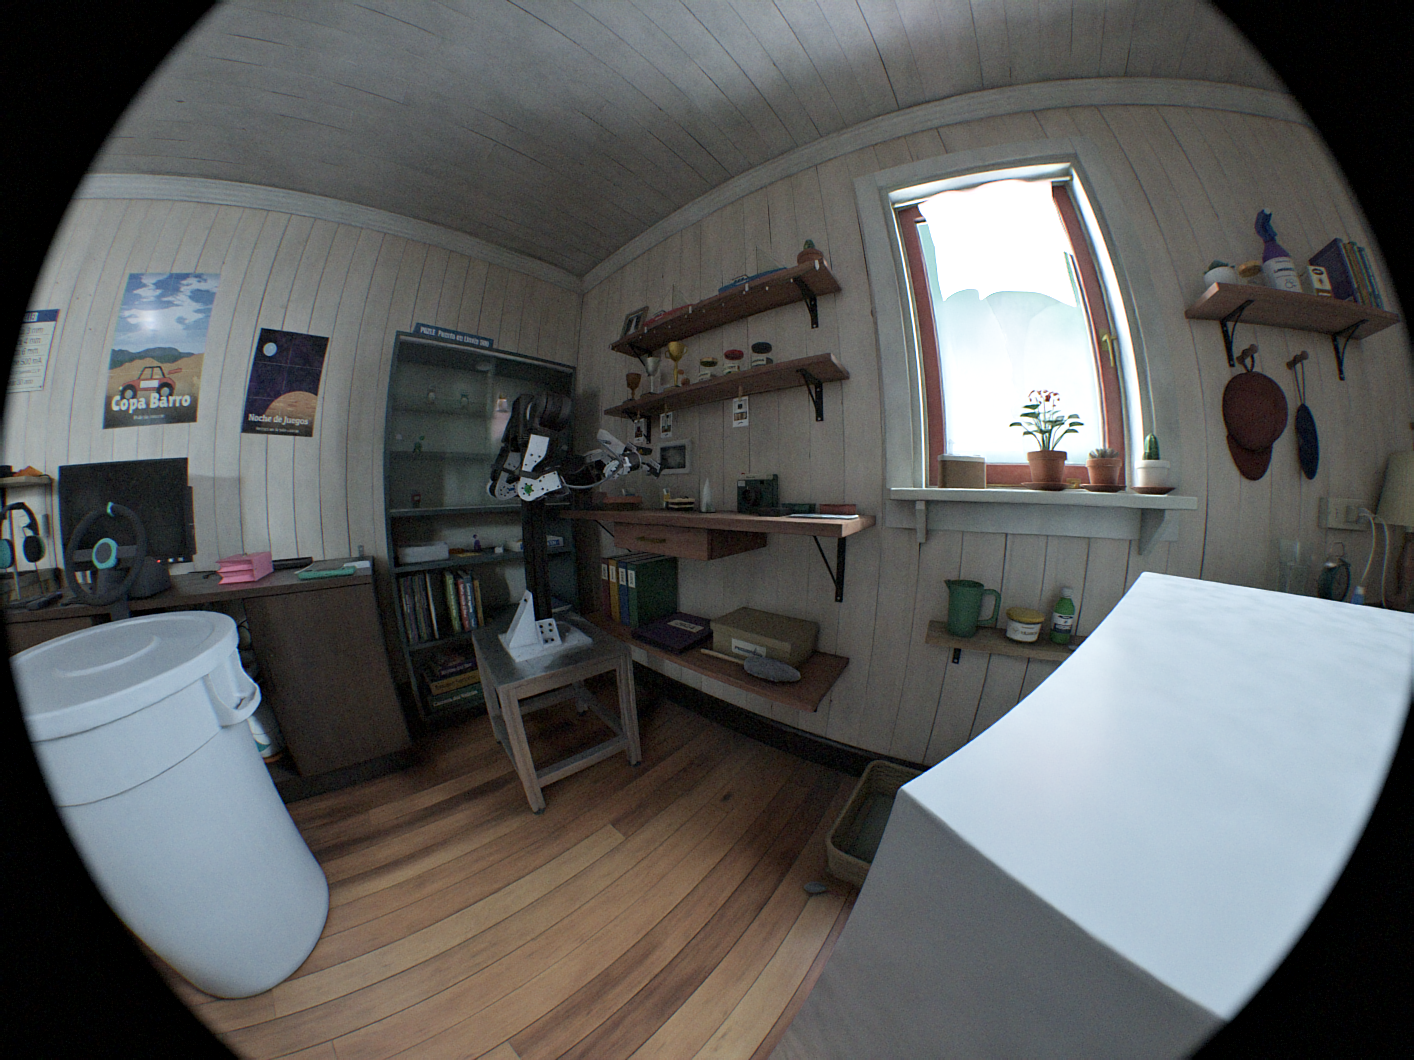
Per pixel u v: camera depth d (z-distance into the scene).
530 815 0.740
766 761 1.051
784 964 0.372
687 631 1.147
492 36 0.321
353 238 0.769
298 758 0.486
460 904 0.410
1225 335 0.259
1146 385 0.436
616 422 1.587
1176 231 0.274
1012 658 0.682
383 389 1.035
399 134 0.511
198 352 0.388
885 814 0.697
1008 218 0.567
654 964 0.374
